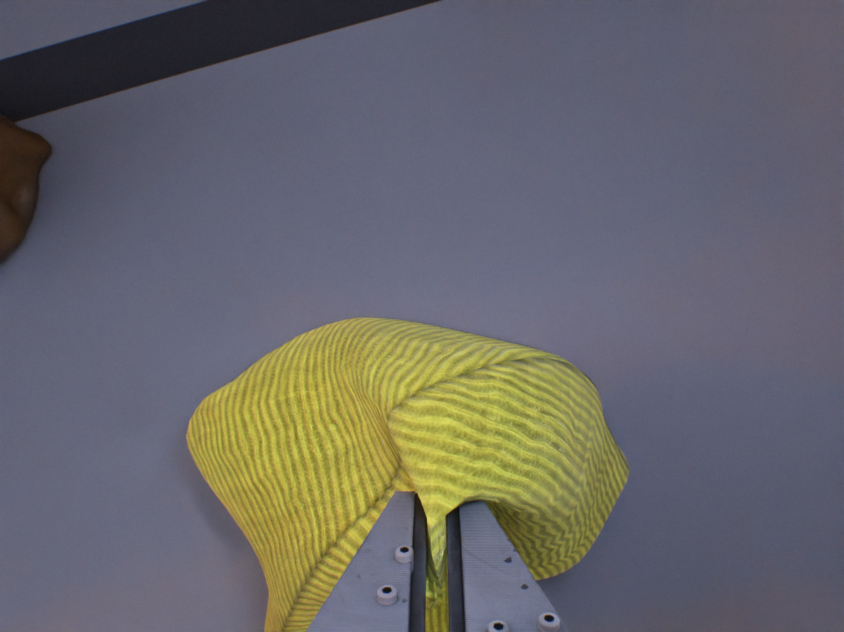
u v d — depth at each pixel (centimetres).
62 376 21.3
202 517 20.5
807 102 22.7
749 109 22.7
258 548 15.2
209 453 15.4
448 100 22.8
